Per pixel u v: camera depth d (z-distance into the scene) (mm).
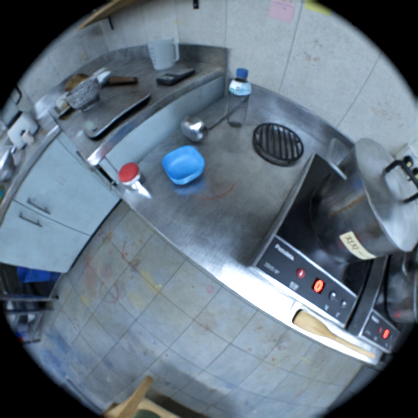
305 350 761
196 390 667
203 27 342
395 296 188
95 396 497
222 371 740
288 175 431
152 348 801
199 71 454
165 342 825
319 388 569
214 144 471
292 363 728
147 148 471
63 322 787
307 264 279
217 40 379
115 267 1010
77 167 637
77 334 767
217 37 367
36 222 516
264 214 389
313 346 765
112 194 995
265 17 222
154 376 703
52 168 499
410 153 205
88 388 528
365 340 192
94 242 1073
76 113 406
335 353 703
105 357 724
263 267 281
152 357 771
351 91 269
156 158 455
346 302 238
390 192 139
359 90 246
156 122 429
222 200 403
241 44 357
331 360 681
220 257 354
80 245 923
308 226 306
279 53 321
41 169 443
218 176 428
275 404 563
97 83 348
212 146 468
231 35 338
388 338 167
